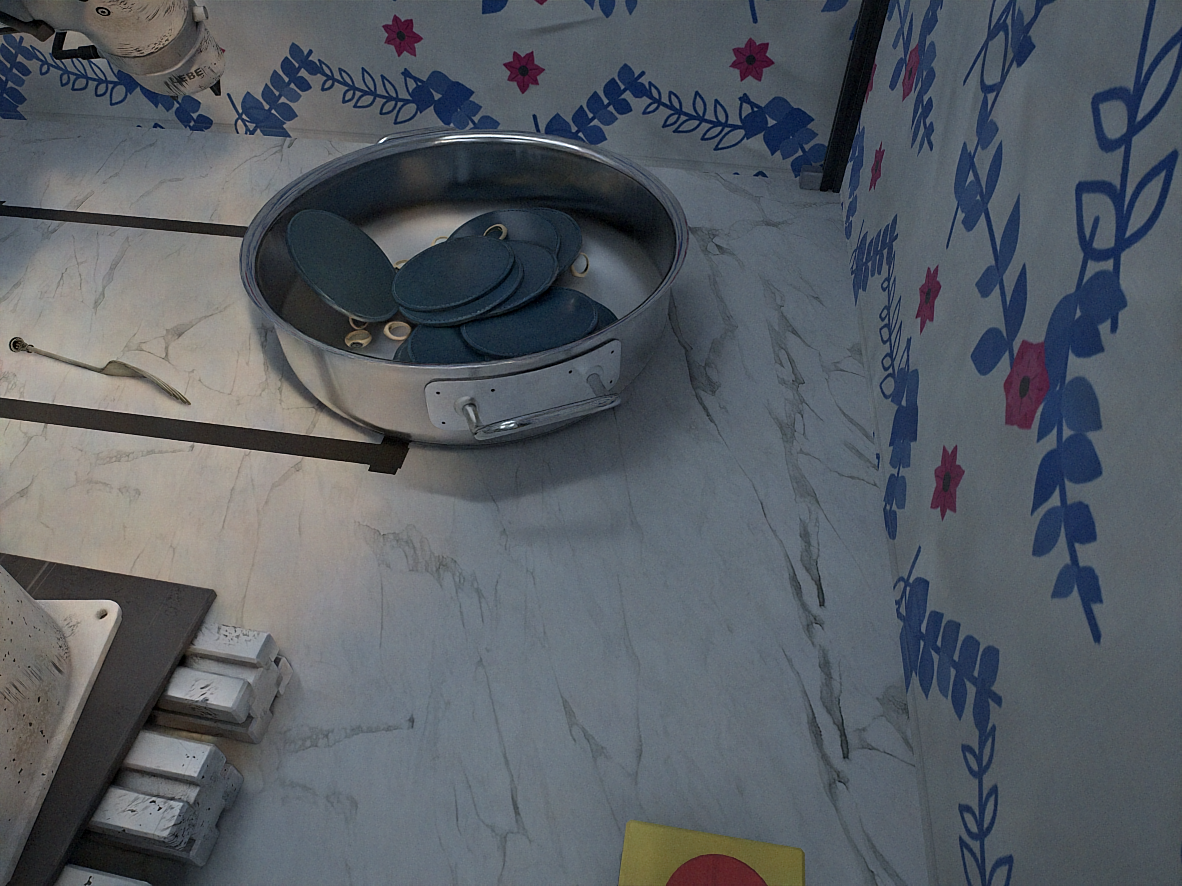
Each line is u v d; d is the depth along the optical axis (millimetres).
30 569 368
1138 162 230
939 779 322
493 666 386
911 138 497
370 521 449
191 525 445
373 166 591
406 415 447
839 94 685
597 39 685
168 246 657
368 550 435
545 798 341
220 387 530
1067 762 228
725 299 609
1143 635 201
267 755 352
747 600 414
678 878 249
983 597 304
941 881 305
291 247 519
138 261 640
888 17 606
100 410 512
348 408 463
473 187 637
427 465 481
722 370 548
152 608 354
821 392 533
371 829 331
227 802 330
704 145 741
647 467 482
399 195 620
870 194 599
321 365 446
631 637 398
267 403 519
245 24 726
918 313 438
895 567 422
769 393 531
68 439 493
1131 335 224
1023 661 264
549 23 682
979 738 290
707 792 343
